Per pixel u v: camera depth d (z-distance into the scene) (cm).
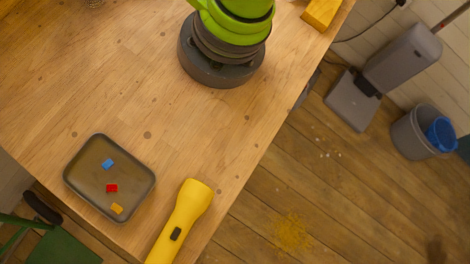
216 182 58.8
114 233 50.5
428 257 176.6
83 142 53.5
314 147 174.6
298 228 157.1
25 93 52.4
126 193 52.9
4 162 92.4
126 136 56.3
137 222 52.3
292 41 75.0
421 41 135.6
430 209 188.4
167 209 54.6
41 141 51.0
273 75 70.1
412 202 185.1
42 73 54.6
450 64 159.1
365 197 175.1
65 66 56.4
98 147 53.8
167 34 65.3
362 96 186.9
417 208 185.1
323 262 155.3
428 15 146.0
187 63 61.2
